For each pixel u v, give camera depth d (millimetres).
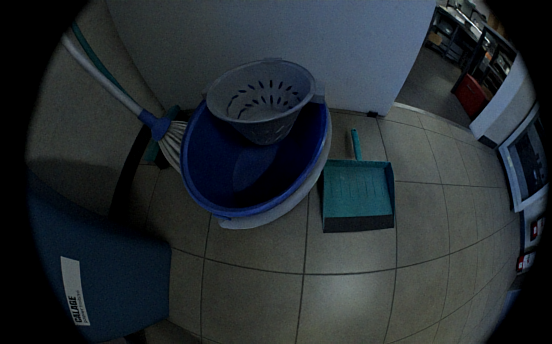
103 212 351
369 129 592
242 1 258
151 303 250
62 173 147
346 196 477
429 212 435
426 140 571
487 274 224
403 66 375
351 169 516
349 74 467
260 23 330
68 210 94
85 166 265
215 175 377
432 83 826
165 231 442
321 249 419
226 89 330
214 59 441
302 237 436
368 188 485
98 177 335
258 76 358
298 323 324
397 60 364
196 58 427
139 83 473
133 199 492
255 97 398
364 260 395
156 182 522
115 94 188
